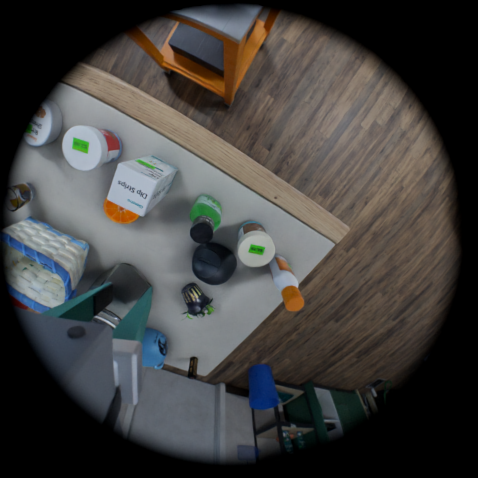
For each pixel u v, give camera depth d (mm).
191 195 362
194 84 1002
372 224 1395
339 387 2472
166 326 510
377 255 1516
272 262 402
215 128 1105
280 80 1003
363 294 1695
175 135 317
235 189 359
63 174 335
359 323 1868
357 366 2244
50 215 368
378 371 2366
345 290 1662
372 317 1841
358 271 1578
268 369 2057
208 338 534
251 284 455
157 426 1594
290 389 2207
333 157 1188
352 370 2280
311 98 1043
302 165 1207
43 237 322
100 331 67
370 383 2517
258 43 769
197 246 408
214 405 2056
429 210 1355
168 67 803
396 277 1628
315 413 1999
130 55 915
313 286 1627
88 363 54
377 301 1745
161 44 903
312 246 416
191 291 416
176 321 502
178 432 1639
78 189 349
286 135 1130
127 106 294
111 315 314
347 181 1255
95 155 257
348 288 1654
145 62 939
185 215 378
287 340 1925
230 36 296
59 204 359
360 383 2478
